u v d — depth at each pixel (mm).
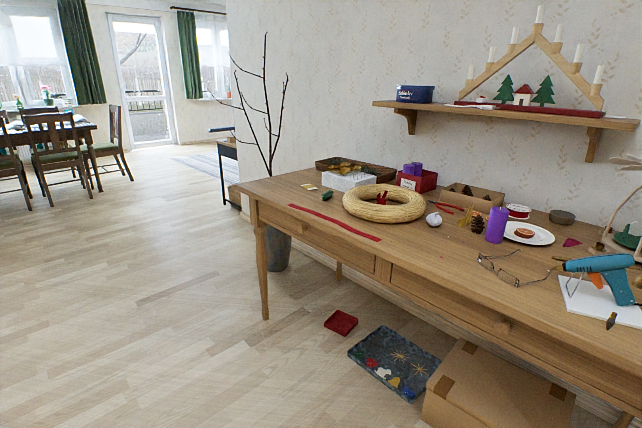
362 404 1301
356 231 1033
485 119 1289
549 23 1053
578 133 1076
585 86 936
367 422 1230
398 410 1276
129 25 5319
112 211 3184
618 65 953
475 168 1370
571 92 1060
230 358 1515
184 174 4436
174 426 1201
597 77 911
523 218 1139
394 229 1051
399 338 1634
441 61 1357
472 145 1355
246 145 2689
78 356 1498
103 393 1320
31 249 2448
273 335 1659
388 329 1677
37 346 1544
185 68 5852
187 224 2913
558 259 869
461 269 830
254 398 1322
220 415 1249
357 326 1725
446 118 1407
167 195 3634
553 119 960
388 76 1562
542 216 1163
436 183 1431
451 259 877
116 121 3947
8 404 1247
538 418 1022
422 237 999
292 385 1383
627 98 958
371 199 1305
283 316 1795
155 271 2196
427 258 881
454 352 1292
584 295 714
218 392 1345
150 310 1822
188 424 1211
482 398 1097
